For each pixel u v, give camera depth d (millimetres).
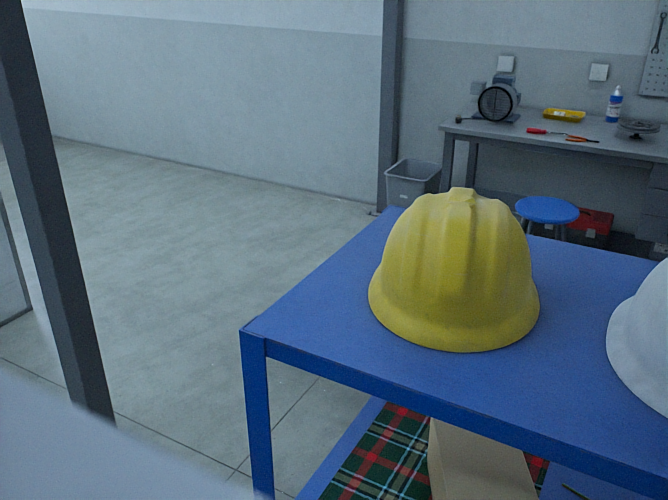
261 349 743
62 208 1898
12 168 1806
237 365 2824
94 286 3466
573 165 3660
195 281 3512
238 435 2430
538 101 3610
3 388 112
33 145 1763
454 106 3877
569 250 934
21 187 1824
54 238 1897
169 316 3190
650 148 2957
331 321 765
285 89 4460
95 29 5164
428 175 4054
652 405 621
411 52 3874
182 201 4569
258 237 4020
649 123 3114
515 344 721
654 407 620
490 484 883
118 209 4440
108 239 4002
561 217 2845
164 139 5289
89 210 4425
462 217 713
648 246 3470
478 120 3417
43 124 1776
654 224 3015
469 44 3675
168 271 3618
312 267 3654
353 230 4110
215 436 2425
